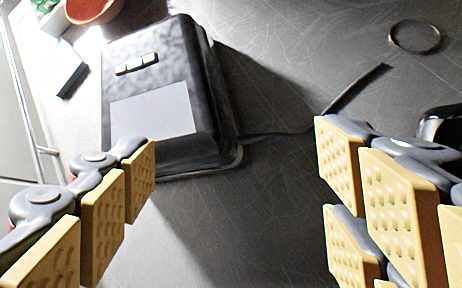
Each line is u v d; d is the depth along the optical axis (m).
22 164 0.474
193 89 0.266
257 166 0.272
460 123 0.212
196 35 0.303
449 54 0.235
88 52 0.486
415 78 0.239
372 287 0.067
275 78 0.301
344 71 0.270
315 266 0.220
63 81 0.463
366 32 0.275
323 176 0.090
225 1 0.381
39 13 0.572
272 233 0.243
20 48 0.616
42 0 0.546
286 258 0.231
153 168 0.109
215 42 0.360
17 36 0.648
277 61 0.308
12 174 0.442
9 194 0.410
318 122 0.093
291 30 0.315
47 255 0.050
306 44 0.300
